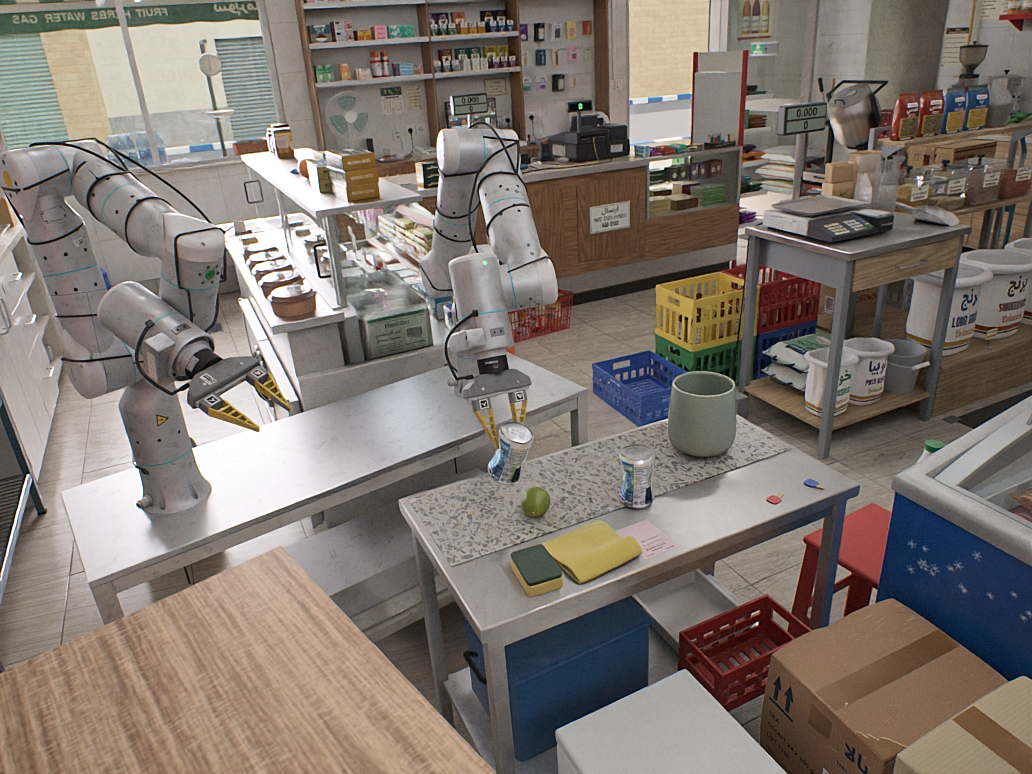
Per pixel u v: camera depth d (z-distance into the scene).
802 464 1.592
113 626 0.944
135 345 1.271
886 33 6.081
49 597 2.500
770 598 1.766
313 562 2.068
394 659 2.150
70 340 1.487
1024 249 3.406
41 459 3.183
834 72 6.643
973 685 1.268
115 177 1.361
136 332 1.260
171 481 1.677
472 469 2.475
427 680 2.070
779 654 1.376
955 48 5.601
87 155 1.426
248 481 1.797
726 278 3.698
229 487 1.777
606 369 3.683
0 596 2.234
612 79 6.557
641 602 1.887
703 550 1.366
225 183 5.496
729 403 1.572
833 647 1.371
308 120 5.593
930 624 1.405
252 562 1.050
